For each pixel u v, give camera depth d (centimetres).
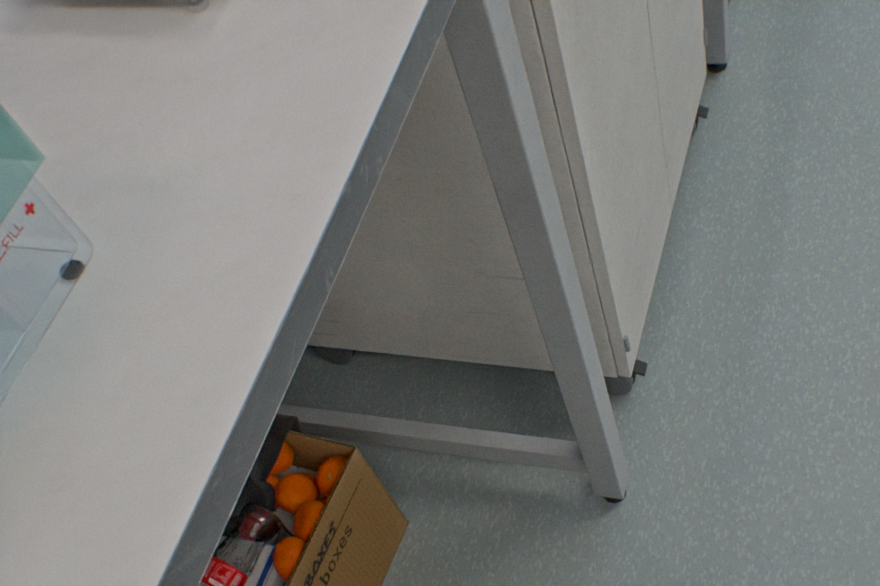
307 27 56.3
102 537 40.4
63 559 40.3
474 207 113.7
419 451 147.9
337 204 48.2
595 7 100.5
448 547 138.2
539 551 134.8
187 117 54.3
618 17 109.2
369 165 50.8
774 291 149.3
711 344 146.7
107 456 42.7
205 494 40.7
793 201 157.8
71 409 44.6
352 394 156.6
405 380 155.8
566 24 92.3
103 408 44.2
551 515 137.3
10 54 61.1
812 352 142.2
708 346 146.6
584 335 105.5
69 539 40.7
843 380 138.7
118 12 61.2
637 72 120.1
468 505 141.1
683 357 146.6
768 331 145.7
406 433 136.8
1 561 40.9
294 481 125.5
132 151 53.7
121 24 60.4
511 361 140.4
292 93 53.4
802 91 170.2
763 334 145.7
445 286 128.8
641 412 143.1
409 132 106.1
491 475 142.9
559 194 108.0
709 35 170.7
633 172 124.0
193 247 48.6
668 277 155.2
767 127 167.6
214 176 51.1
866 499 128.7
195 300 46.6
